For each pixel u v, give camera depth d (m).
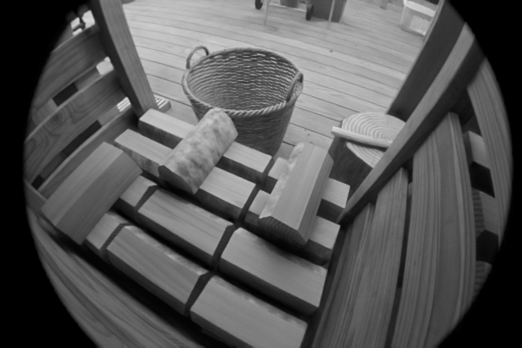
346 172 0.701
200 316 0.350
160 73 1.369
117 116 0.638
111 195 0.450
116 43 0.479
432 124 0.297
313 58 1.582
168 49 1.572
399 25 2.295
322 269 0.423
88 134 0.934
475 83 0.214
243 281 0.432
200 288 0.415
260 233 0.489
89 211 0.408
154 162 0.535
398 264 0.278
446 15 0.486
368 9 2.547
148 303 0.468
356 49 1.742
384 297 0.253
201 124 0.525
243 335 0.336
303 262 0.425
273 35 1.792
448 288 0.153
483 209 0.218
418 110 0.330
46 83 0.396
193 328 0.478
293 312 0.426
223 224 0.450
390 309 0.244
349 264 0.443
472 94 0.217
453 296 0.143
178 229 0.438
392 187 0.384
